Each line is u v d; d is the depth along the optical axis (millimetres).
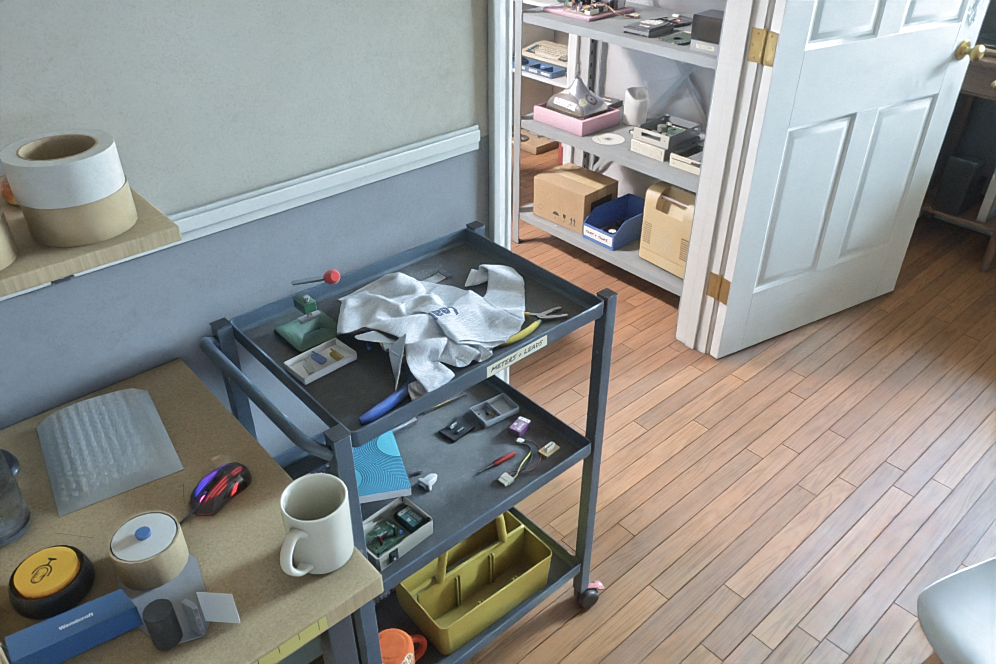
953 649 1214
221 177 1229
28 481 1067
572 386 2532
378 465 1459
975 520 2055
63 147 879
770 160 2276
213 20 1120
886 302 2964
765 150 2244
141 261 1198
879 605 1836
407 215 1520
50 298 1130
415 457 1537
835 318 2870
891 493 2136
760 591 1869
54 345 1162
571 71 3384
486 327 1323
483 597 1684
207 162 1203
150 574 905
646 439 2319
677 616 1811
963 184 3108
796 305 2723
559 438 1584
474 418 1636
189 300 1281
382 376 1216
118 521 1007
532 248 3328
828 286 2767
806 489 2149
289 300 1365
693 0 2826
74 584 888
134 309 1223
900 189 2699
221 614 871
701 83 2930
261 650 853
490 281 1436
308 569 918
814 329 2810
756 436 2331
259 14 1161
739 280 2486
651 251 2878
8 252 816
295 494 942
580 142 2859
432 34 1383
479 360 1247
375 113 1372
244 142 1230
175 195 1191
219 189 1235
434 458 1535
